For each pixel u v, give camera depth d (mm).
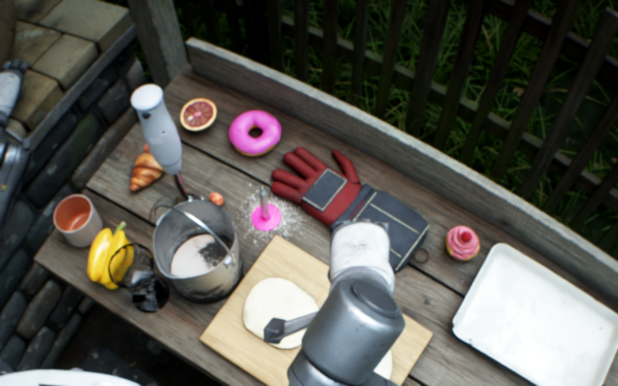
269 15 1858
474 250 1193
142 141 1285
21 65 1126
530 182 1946
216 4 1962
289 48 2210
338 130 1244
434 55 1653
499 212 1183
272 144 1250
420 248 1215
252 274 1202
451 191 1217
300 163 1241
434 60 1675
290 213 1246
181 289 1152
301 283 1198
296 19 1813
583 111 2204
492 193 1140
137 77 1511
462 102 1824
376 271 678
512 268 1218
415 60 2101
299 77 2110
